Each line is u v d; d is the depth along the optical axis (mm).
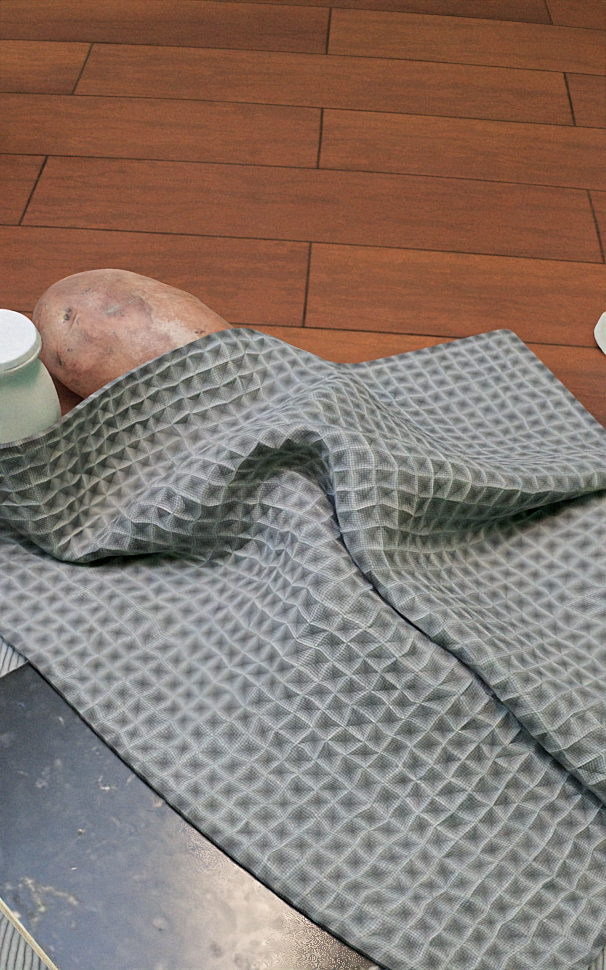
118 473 527
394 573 454
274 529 482
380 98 792
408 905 412
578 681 443
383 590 448
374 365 608
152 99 780
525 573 493
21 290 643
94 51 823
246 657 462
